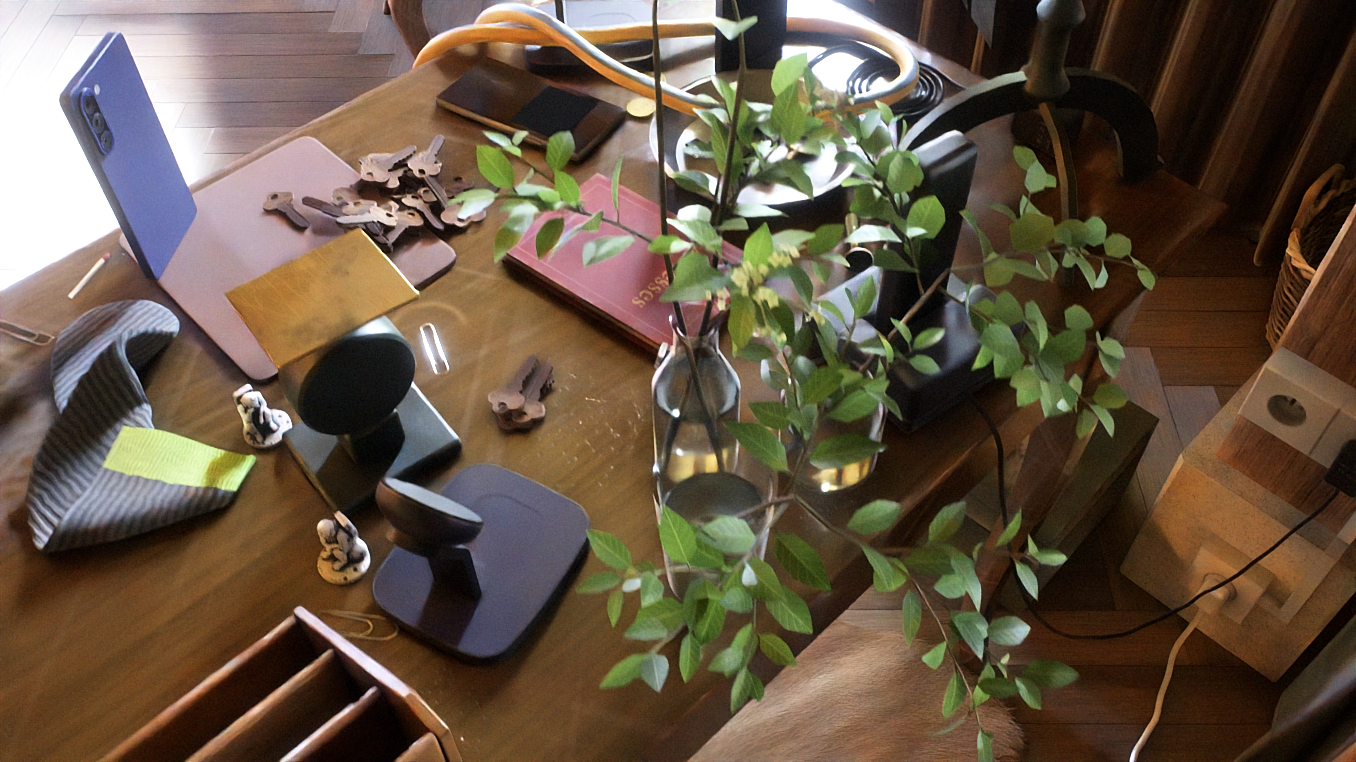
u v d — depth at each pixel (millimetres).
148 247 831
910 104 972
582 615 672
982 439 758
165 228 851
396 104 989
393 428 725
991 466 931
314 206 891
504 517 704
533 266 839
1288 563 1324
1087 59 2010
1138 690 1450
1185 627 1505
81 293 848
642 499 724
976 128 956
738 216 891
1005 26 2037
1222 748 1399
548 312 828
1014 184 910
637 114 970
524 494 714
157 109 2255
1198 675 1462
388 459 732
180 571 695
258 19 2452
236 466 737
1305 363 1190
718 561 514
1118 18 1850
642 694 640
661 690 642
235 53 2372
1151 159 892
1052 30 782
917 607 528
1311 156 1726
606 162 934
